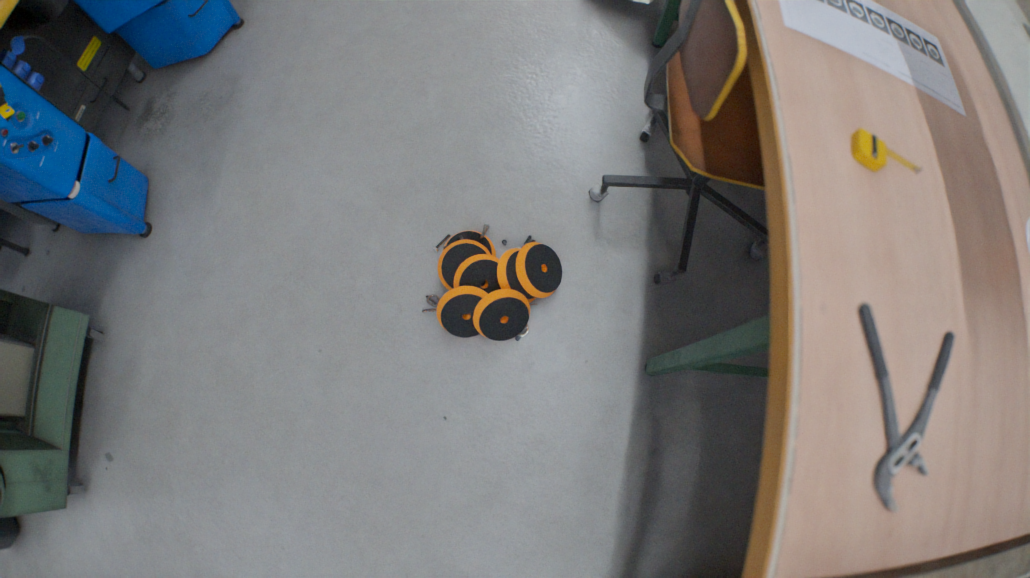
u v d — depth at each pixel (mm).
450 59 1395
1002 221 445
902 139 472
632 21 1433
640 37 1414
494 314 1103
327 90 1381
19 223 1331
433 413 1147
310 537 1073
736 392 1143
